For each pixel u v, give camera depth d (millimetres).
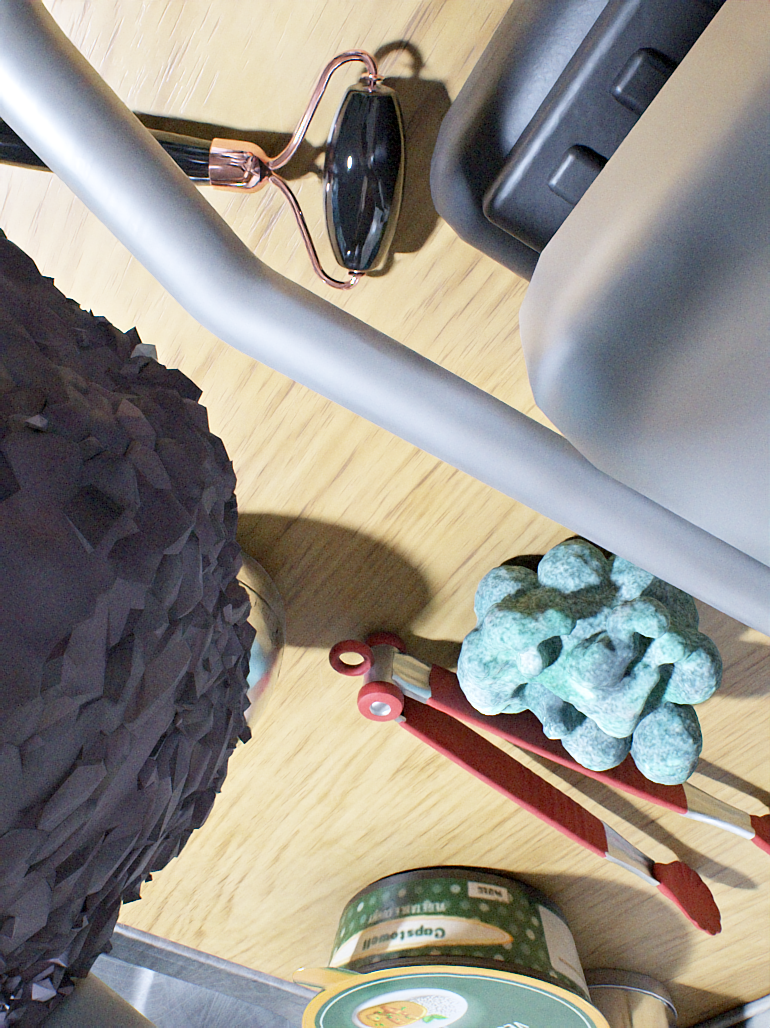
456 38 180
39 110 95
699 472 96
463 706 282
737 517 100
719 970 424
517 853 372
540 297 106
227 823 373
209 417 243
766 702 301
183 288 110
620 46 125
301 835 375
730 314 84
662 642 230
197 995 690
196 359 232
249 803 362
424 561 271
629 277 88
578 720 258
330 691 314
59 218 210
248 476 255
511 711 275
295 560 275
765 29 81
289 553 273
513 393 232
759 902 382
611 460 99
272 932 432
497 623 236
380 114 175
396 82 186
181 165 186
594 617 238
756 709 303
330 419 241
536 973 342
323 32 181
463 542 265
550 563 251
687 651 228
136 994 769
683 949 413
